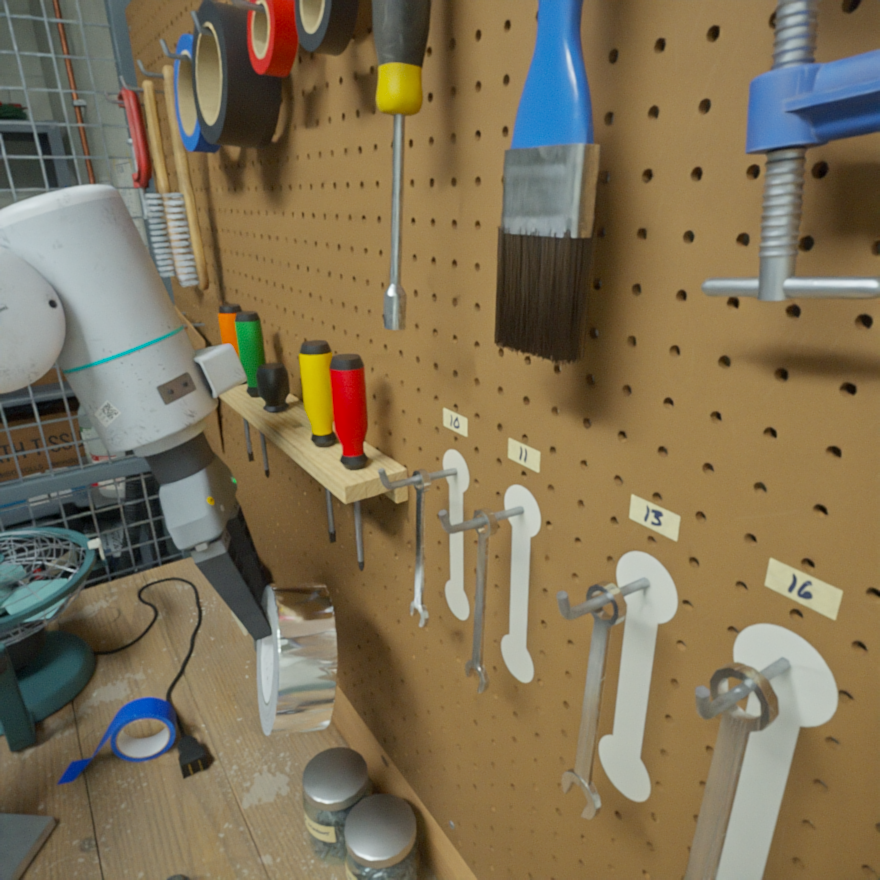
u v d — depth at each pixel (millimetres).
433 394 483
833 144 222
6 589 952
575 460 367
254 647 1069
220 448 1112
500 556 455
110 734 840
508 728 499
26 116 2102
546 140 274
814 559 261
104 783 837
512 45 337
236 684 1001
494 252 387
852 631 254
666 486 316
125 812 798
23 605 935
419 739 657
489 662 501
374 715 758
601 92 297
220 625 1138
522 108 284
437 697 597
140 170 1000
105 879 722
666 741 356
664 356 300
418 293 469
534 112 277
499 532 449
